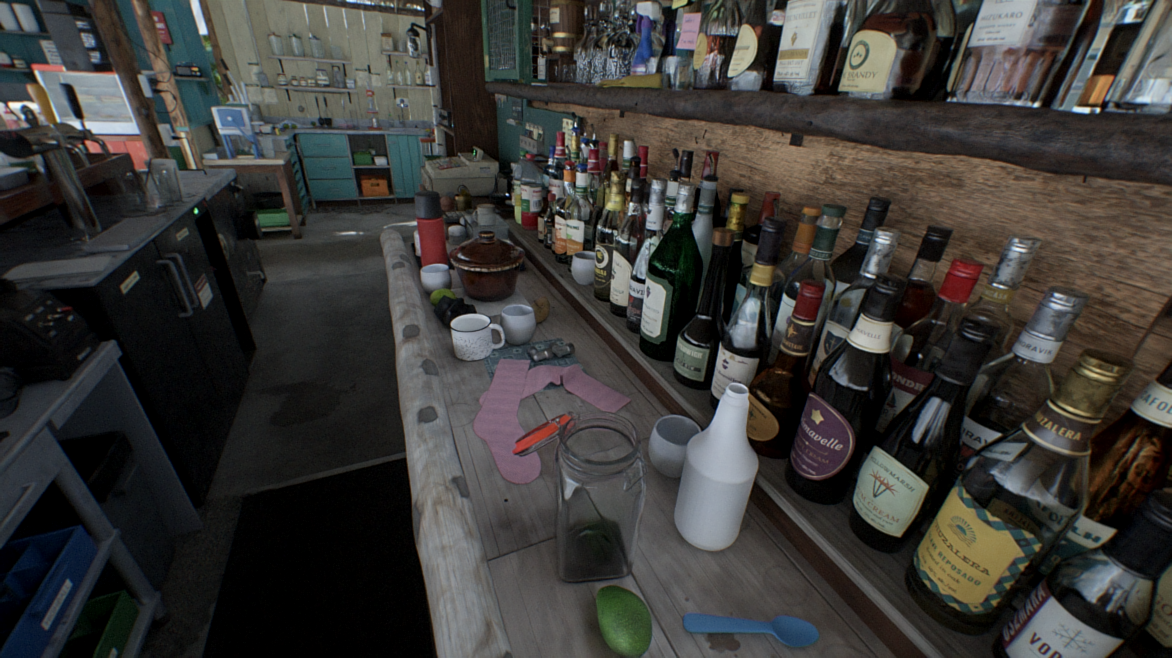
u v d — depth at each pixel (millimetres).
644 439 829
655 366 926
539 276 1500
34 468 969
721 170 1175
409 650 1342
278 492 1817
